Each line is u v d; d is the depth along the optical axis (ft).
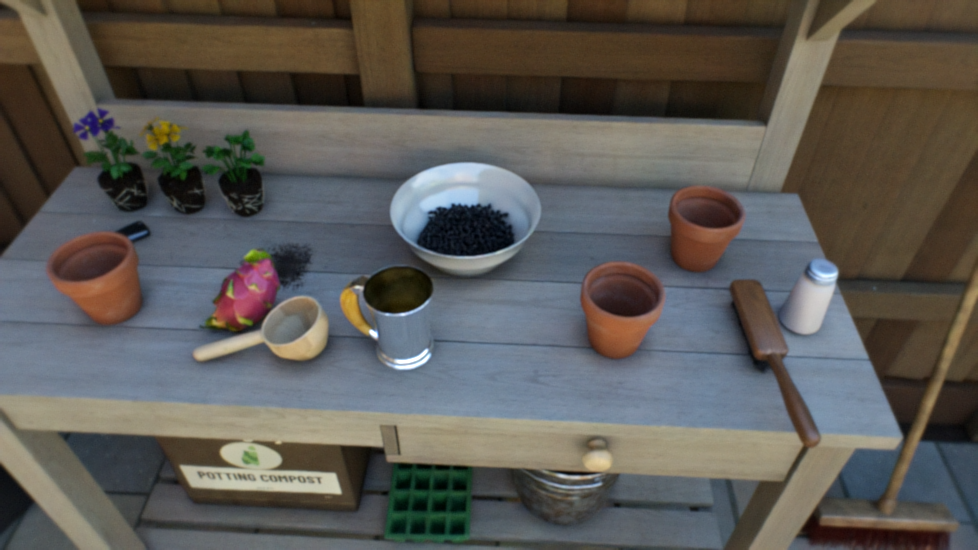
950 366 5.802
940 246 4.914
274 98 4.356
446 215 3.689
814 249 3.662
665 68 3.921
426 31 3.842
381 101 4.042
